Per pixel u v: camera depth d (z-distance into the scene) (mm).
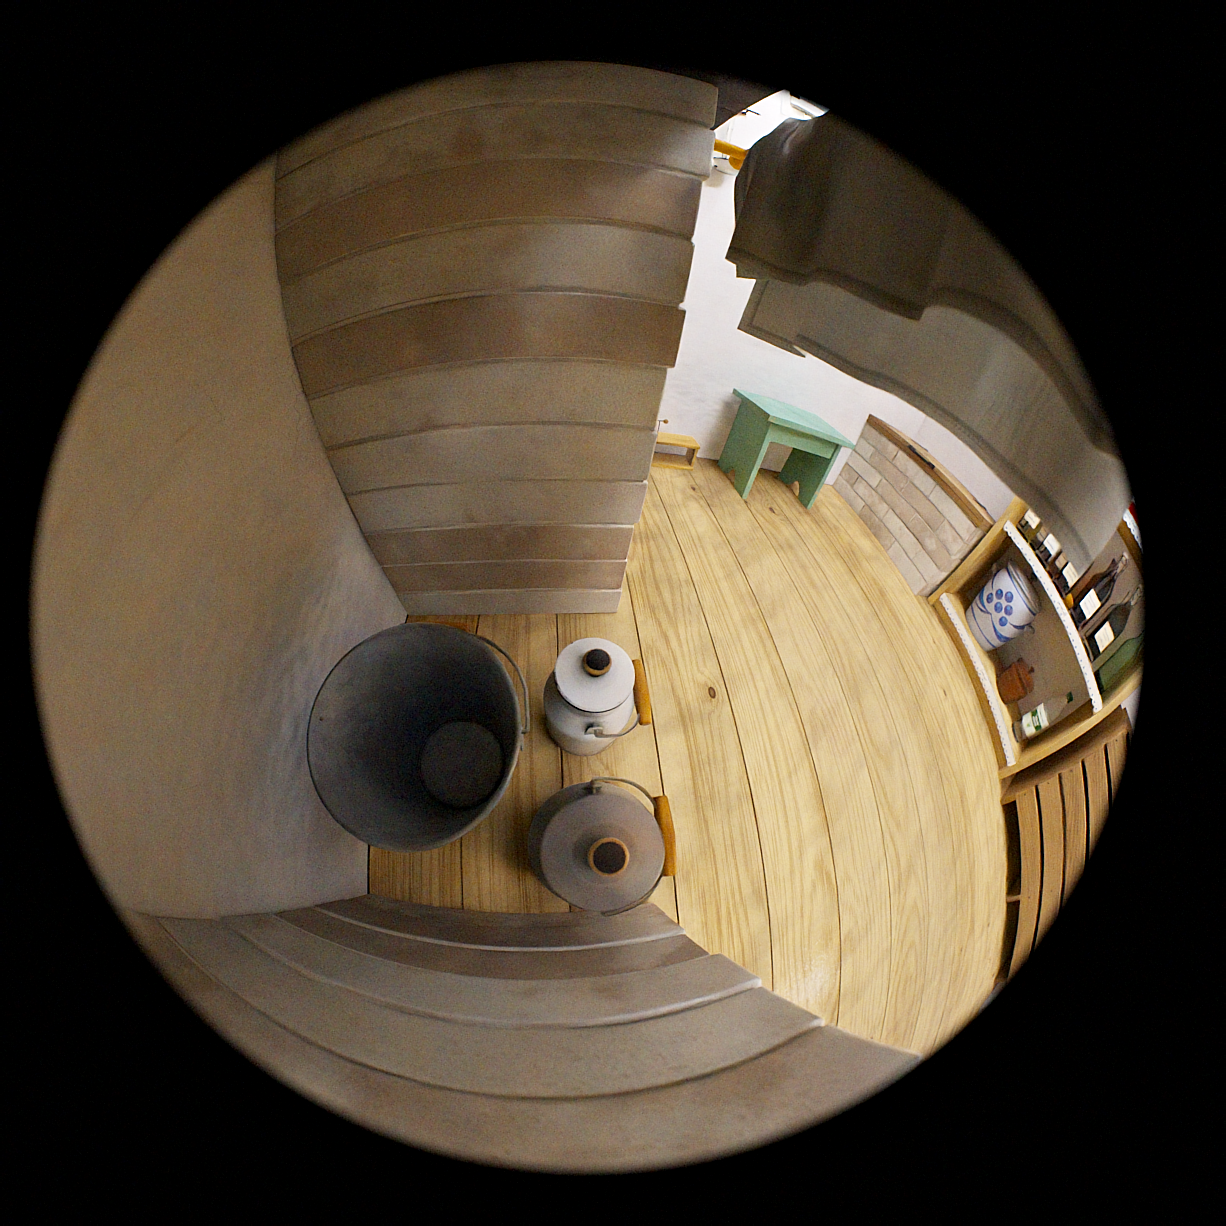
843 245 54
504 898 323
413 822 270
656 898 334
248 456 168
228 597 168
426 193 87
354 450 294
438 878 326
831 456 792
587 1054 58
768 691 539
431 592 529
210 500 134
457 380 258
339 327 174
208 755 124
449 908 298
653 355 251
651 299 206
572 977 147
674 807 417
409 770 381
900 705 524
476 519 412
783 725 499
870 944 222
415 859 336
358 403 250
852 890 304
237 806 139
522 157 74
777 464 1087
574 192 111
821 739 482
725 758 464
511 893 328
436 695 405
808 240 84
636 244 157
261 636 212
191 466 104
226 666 163
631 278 187
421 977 116
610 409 303
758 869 354
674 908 324
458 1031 66
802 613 662
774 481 1052
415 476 341
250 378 135
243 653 186
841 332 118
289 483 236
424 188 81
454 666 363
